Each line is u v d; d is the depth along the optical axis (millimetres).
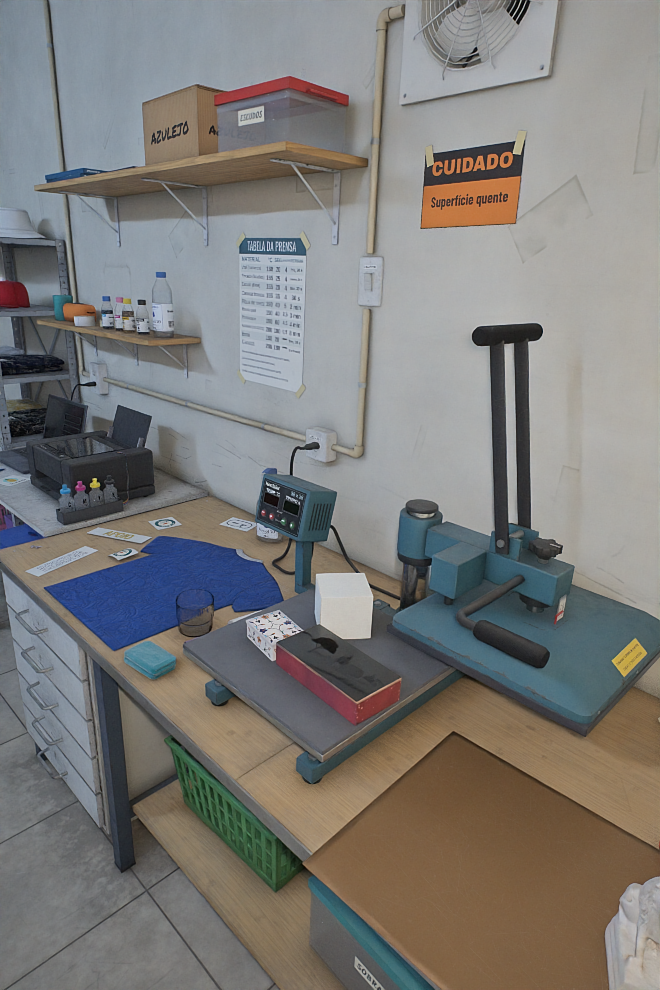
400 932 790
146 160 1735
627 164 1093
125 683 1259
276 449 1968
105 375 2686
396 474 1632
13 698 2315
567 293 1215
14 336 3263
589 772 1058
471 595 1183
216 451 2213
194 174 1698
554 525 1342
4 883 1625
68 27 2304
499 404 1053
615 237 1132
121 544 1863
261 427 1961
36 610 1626
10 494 2204
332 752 943
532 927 802
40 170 2721
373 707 995
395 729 1143
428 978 760
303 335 1766
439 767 1058
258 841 1384
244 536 1949
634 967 717
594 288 1177
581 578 1324
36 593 1571
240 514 2123
